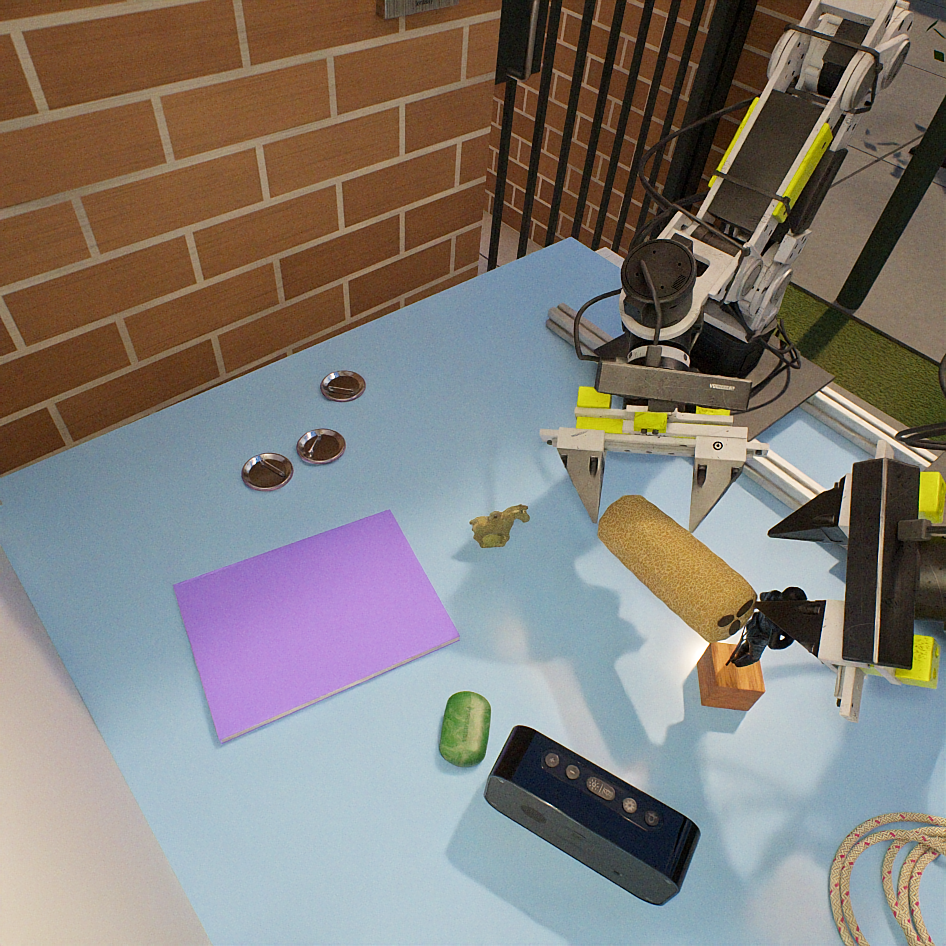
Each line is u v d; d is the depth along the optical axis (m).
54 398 0.972
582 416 0.682
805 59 0.692
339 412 0.895
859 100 0.646
